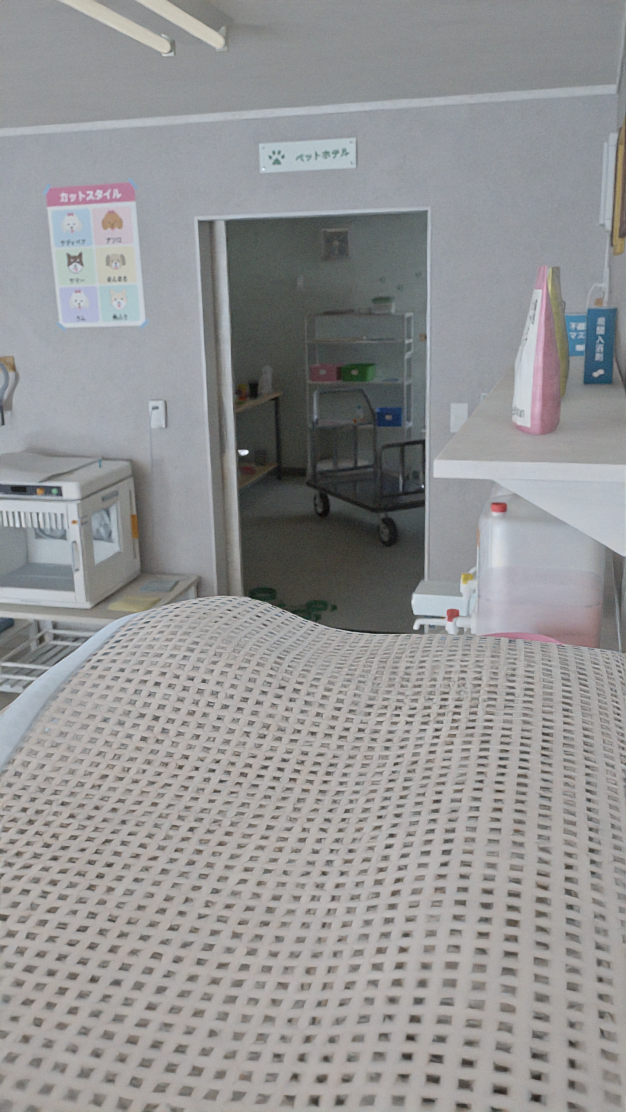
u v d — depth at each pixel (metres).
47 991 0.211
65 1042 0.197
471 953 0.206
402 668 0.359
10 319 4.442
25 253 4.335
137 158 4.088
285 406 8.897
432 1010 0.192
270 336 8.758
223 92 3.508
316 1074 0.183
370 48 2.886
